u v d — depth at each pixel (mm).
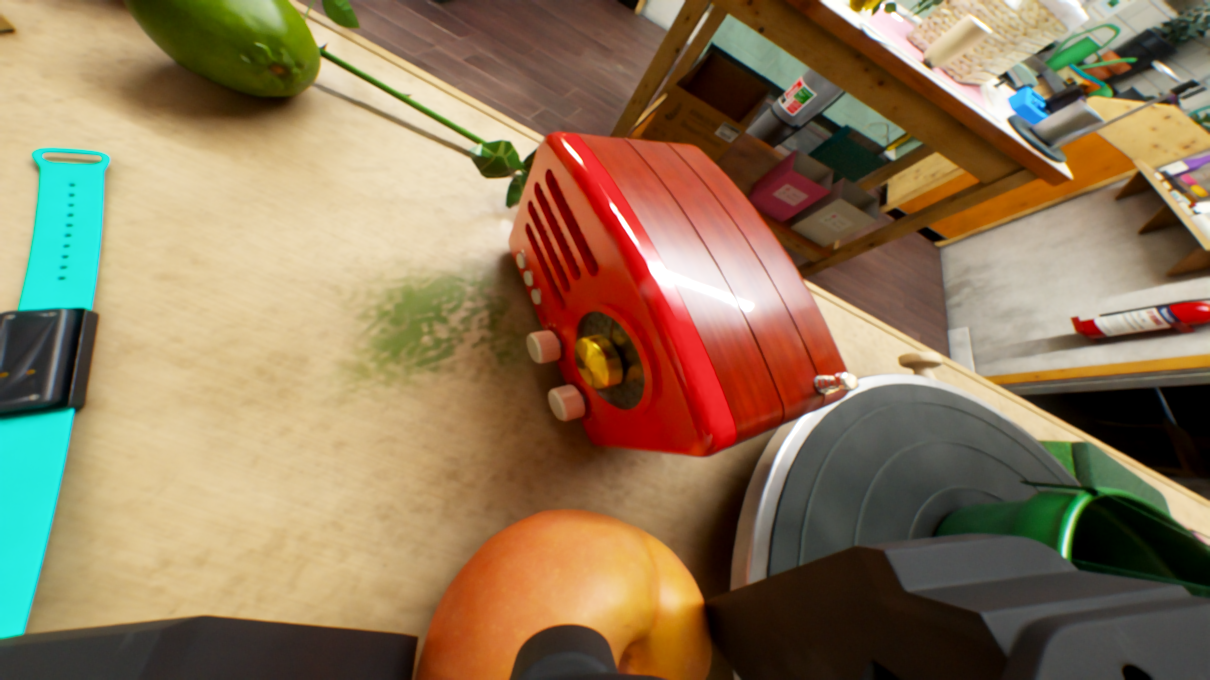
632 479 170
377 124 207
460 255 189
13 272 125
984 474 200
